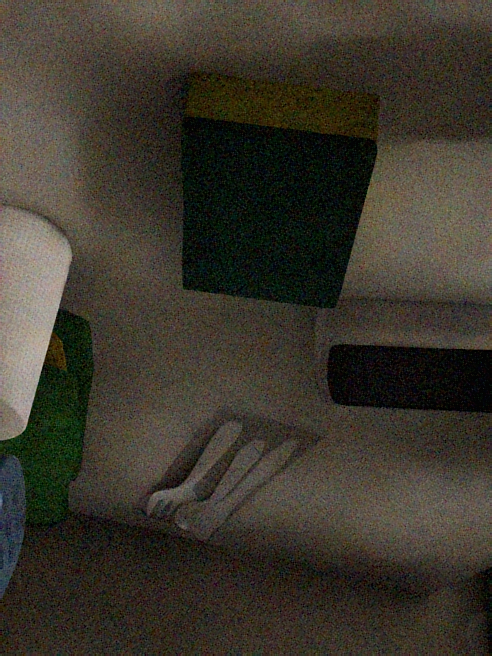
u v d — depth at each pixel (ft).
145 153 0.911
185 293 1.126
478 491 1.549
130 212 0.998
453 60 0.762
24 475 1.365
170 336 1.222
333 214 0.841
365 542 1.850
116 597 1.867
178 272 1.087
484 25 0.728
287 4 0.734
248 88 0.798
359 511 1.702
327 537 1.852
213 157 0.793
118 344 1.260
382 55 0.767
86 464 1.668
